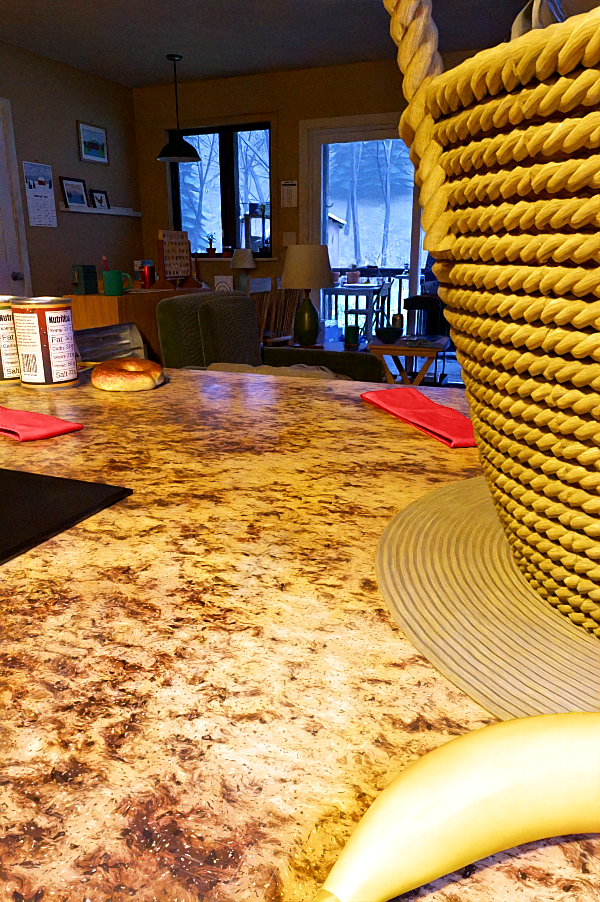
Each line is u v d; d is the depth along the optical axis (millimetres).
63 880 184
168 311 2830
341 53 4639
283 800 210
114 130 5451
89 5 3727
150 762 226
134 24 4038
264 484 498
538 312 233
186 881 183
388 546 383
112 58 4739
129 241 5791
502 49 204
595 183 197
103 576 357
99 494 464
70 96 4954
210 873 186
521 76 200
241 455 570
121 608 325
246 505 457
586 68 187
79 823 202
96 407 750
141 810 207
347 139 5070
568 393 239
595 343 218
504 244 237
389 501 463
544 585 308
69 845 195
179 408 744
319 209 5300
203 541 400
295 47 4500
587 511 258
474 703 255
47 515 427
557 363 236
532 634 296
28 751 231
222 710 252
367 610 322
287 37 4291
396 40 245
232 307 3093
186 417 703
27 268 4731
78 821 203
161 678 271
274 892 180
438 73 245
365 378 3240
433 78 245
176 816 204
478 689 259
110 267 5593
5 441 615
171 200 5798
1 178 4455
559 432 256
